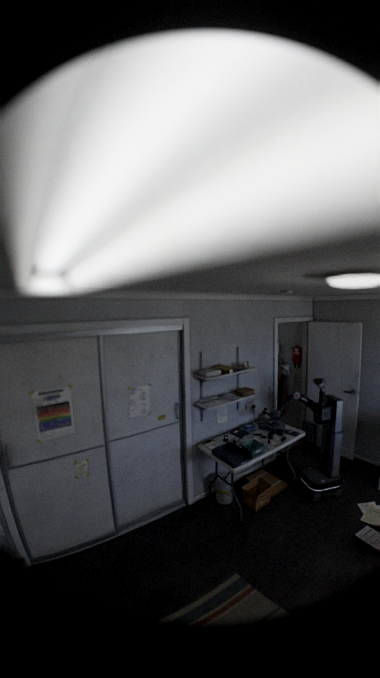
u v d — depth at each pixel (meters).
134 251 0.419
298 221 0.556
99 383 2.281
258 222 0.224
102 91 0.111
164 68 0.132
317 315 4.131
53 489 2.062
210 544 2.323
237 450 2.732
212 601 1.716
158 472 2.719
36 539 1.958
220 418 3.120
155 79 0.141
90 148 0.249
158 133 0.190
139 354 2.532
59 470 2.093
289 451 4.013
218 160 0.221
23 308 1.883
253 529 2.497
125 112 0.174
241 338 3.264
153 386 2.639
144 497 2.629
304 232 0.639
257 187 0.208
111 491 2.367
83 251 0.612
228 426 3.208
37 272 0.829
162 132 0.189
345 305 3.760
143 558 2.147
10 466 1.864
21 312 1.876
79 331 2.142
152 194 0.312
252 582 1.889
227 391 3.167
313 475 2.993
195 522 2.617
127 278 1.514
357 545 2.151
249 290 2.675
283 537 2.366
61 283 0.877
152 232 0.353
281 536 2.381
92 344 2.230
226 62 0.124
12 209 0.429
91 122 0.153
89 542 2.239
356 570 1.858
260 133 0.182
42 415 2.007
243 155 0.201
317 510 2.704
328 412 2.877
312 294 3.635
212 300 2.958
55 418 2.069
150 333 2.590
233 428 3.261
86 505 2.233
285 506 2.810
